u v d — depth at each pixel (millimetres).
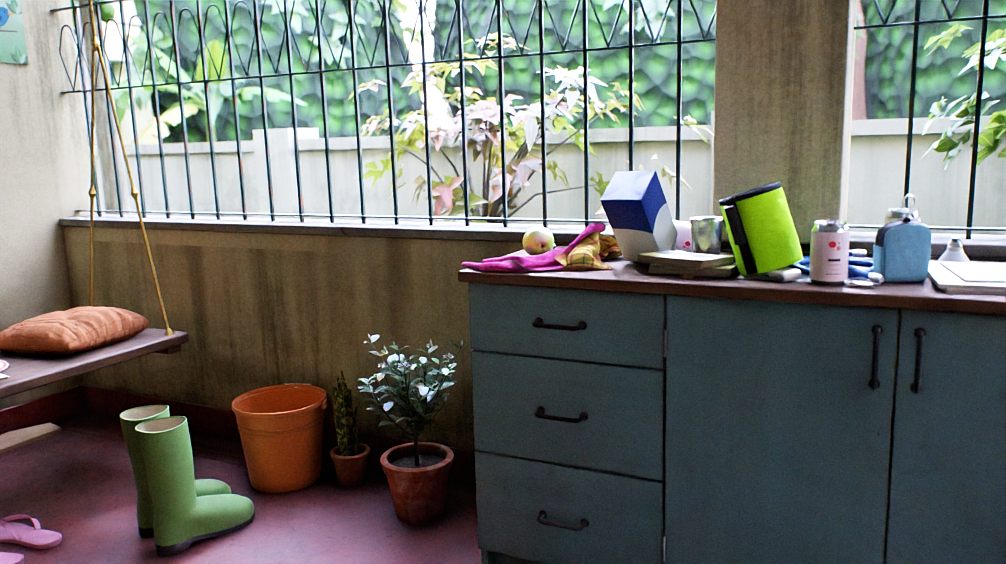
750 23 1722
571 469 1727
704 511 1606
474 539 2067
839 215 1710
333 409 2582
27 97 2894
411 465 2190
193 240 2736
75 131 3069
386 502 2294
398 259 2365
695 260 1547
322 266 2500
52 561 2021
